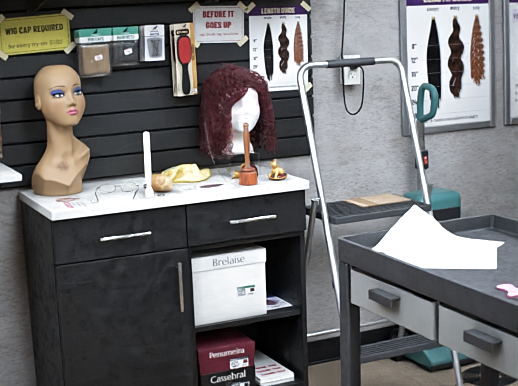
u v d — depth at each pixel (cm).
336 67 401.3
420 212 292.9
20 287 386.4
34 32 373.5
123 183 385.6
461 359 430.7
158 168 400.5
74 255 348.0
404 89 410.8
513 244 281.3
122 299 357.1
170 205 357.9
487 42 457.0
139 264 357.9
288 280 396.2
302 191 380.0
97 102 387.0
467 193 464.2
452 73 451.5
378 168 443.2
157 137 398.6
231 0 404.5
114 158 392.7
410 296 251.9
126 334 359.5
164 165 401.4
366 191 442.3
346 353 282.4
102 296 354.0
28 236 375.0
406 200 409.3
